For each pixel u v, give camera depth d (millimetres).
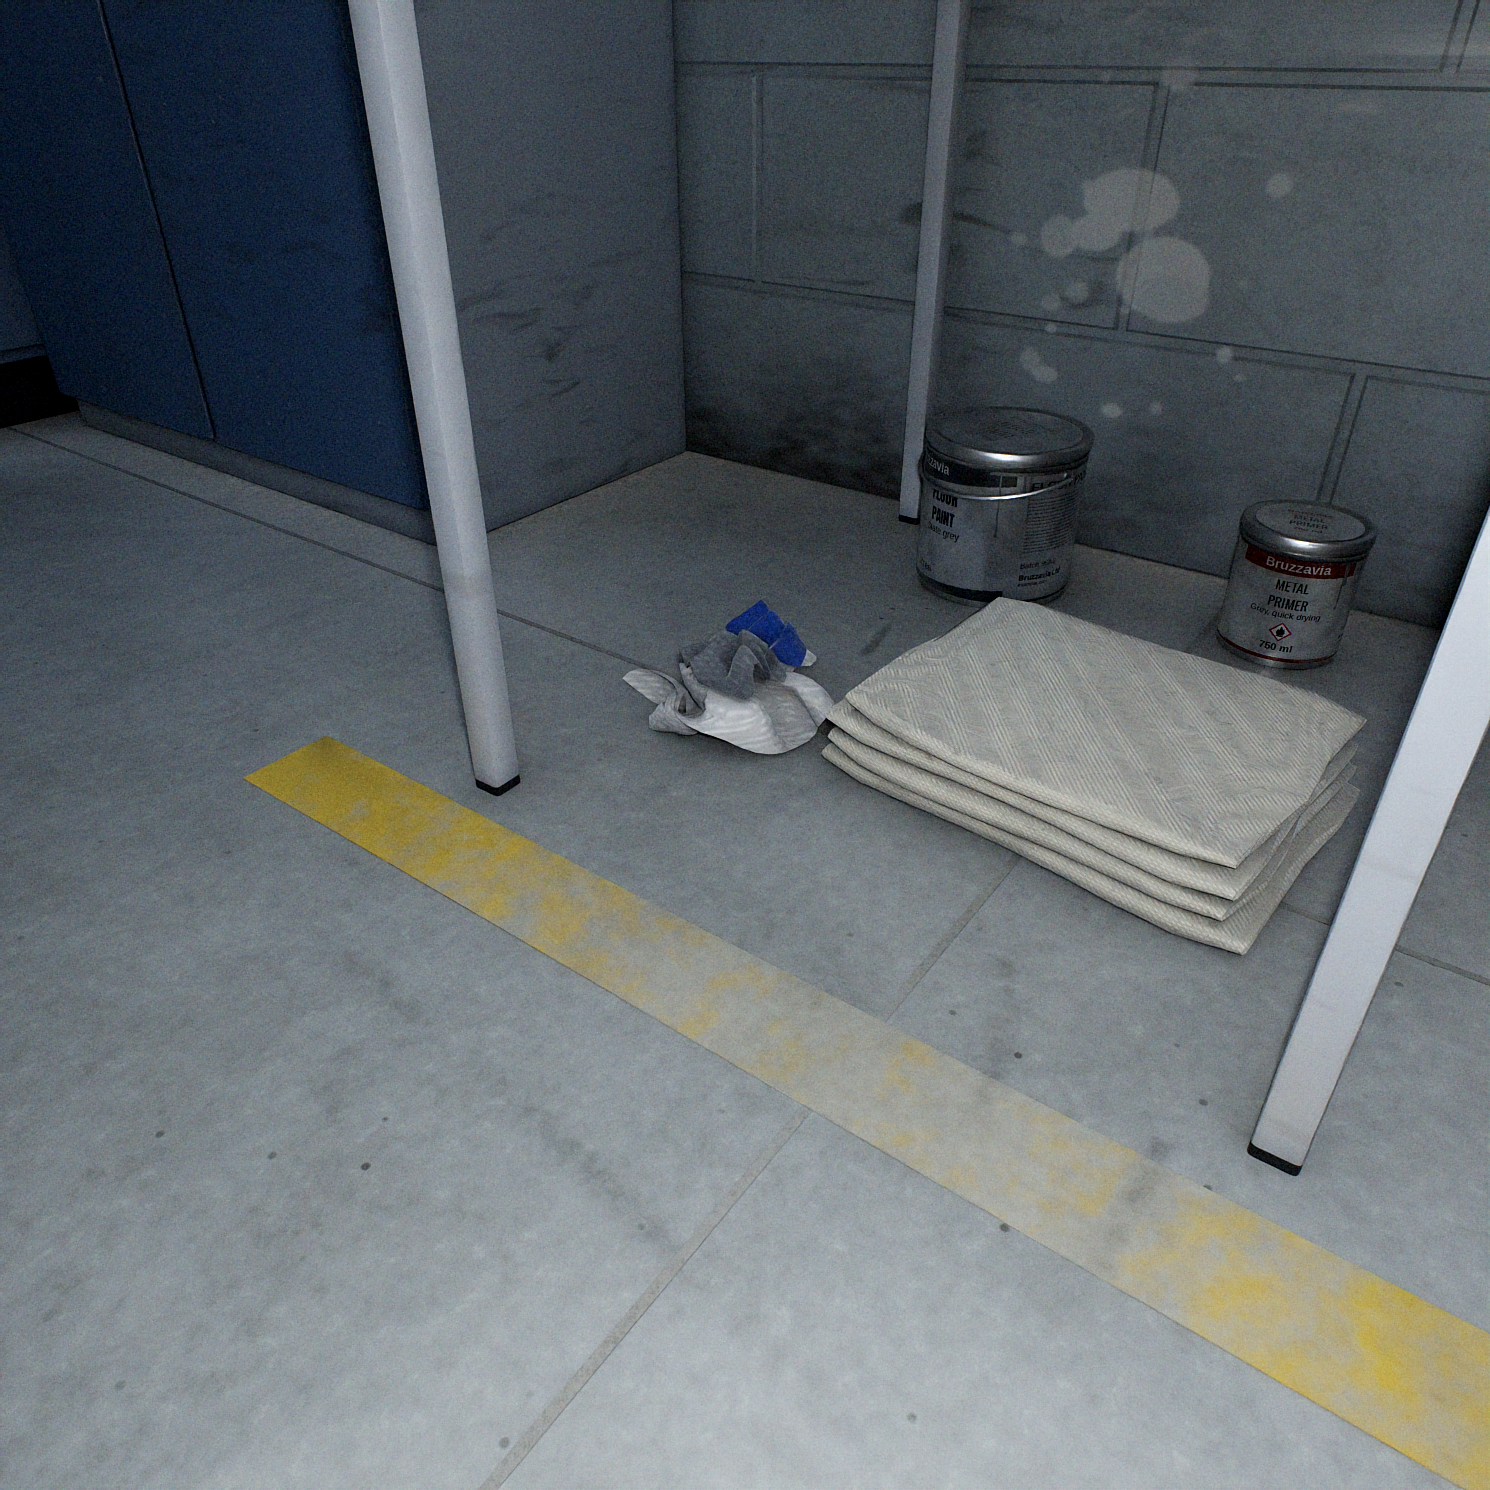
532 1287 499
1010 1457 439
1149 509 1164
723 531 1264
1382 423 1002
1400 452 1003
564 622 1068
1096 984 658
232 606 1099
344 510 1305
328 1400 458
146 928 701
